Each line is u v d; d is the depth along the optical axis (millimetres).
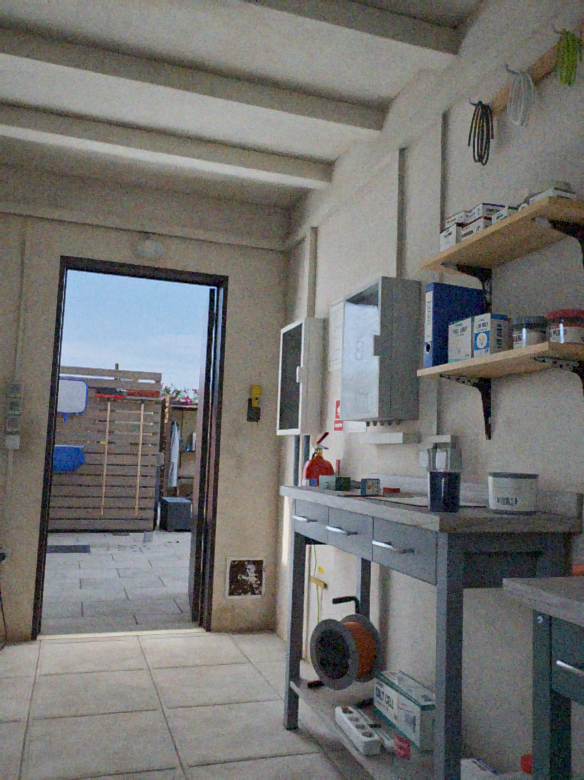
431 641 2230
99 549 6644
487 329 1735
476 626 1996
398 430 2562
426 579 1601
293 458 3745
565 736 1110
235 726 2486
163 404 12927
